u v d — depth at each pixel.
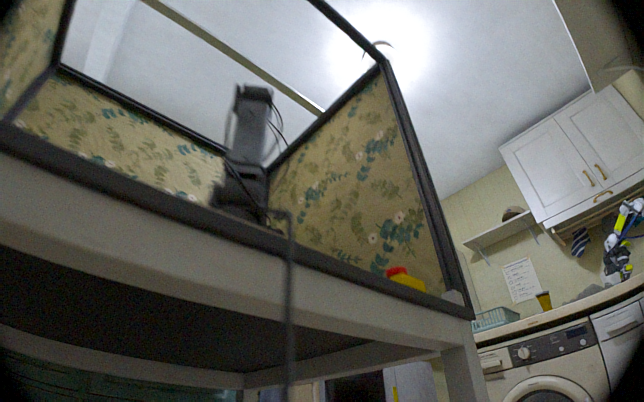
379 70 1.097
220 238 0.283
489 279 2.144
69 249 0.204
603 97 1.659
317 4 0.920
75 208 0.210
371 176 0.919
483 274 2.193
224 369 0.866
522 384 1.216
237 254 0.286
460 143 2.199
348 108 1.179
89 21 1.437
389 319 0.387
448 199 2.682
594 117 1.669
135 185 0.241
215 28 1.527
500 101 1.913
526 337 1.317
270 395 1.180
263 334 0.554
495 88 1.837
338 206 0.987
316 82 1.795
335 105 1.210
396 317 0.399
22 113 0.880
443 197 2.700
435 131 2.107
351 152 1.049
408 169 0.813
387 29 1.558
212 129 2.043
